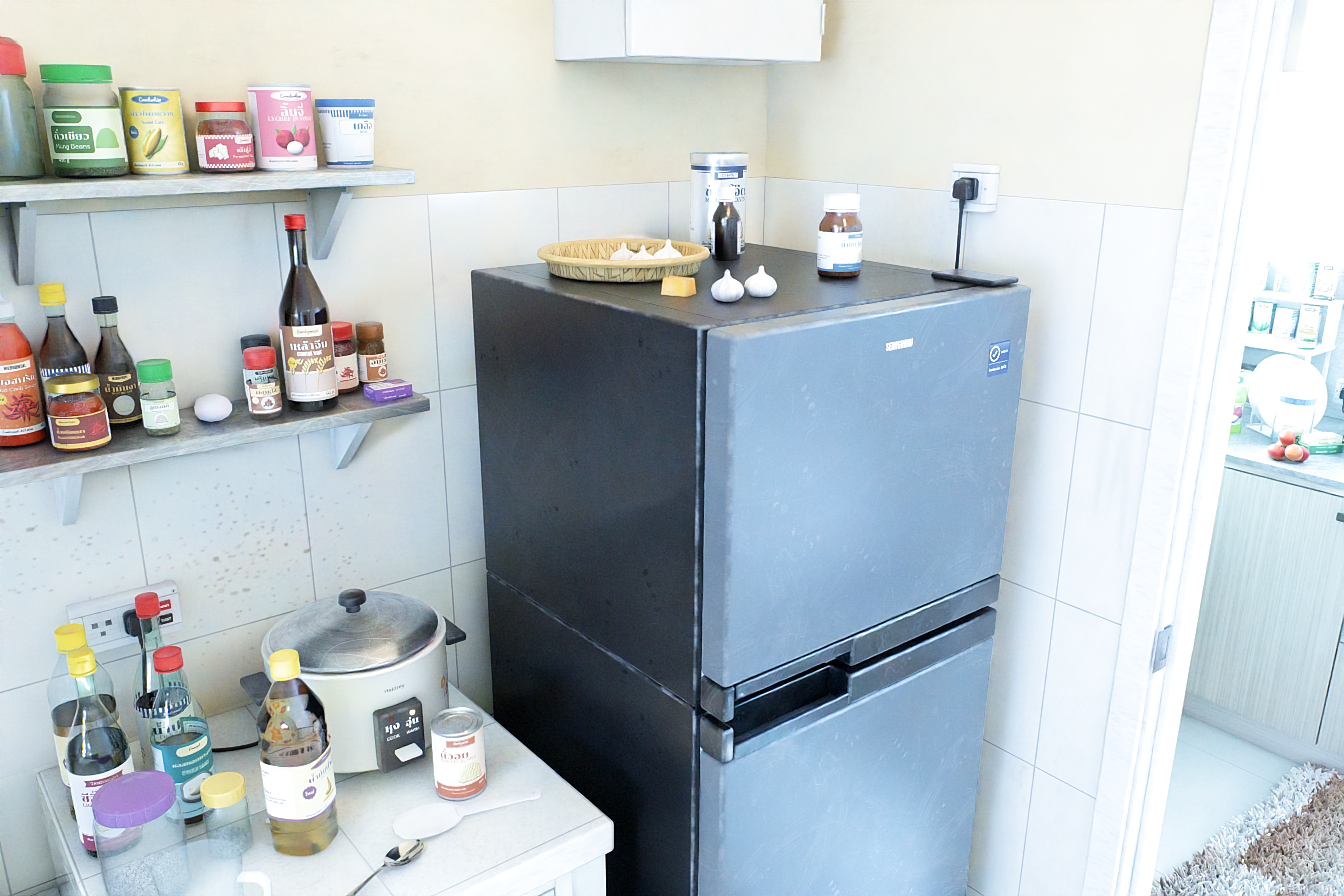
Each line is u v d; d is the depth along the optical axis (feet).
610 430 4.856
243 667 5.768
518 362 5.394
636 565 4.896
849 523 4.784
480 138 5.868
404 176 5.073
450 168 5.803
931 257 6.262
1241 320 5.261
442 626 5.382
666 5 5.541
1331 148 10.658
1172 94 5.011
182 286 5.110
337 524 5.903
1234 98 4.762
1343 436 10.419
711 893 4.918
